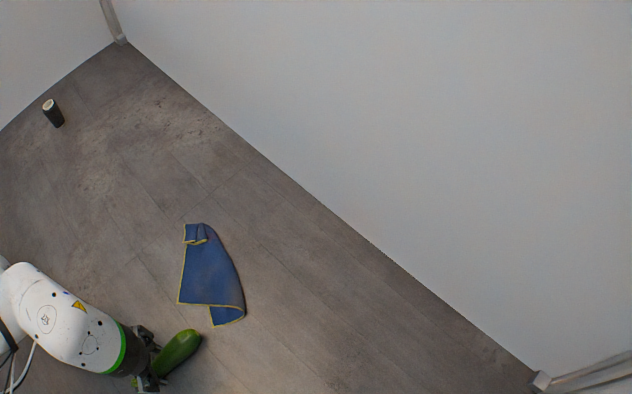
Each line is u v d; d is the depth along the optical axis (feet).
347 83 1.835
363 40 1.556
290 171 3.094
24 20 3.234
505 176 1.442
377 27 1.447
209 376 2.283
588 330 1.523
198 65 3.116
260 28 2.059
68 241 2.847
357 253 2.789
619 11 0.695
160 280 2.676
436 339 2.402
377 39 1.494
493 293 2.023
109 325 1.592
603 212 1.129
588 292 1.399
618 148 0.947
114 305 2.546
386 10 1.352
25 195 3.131
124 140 3.474
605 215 1.127
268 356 2.374
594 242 1.235
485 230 1.750
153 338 2.234
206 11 2.382
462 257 2.046
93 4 3.930
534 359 2.097
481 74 1.229
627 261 1.129
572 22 0.840
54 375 2.163
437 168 1.745
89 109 3.775
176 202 3.061
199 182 3.168
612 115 0.906
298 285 2.661
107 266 2.728
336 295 2.614
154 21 3.257
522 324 1.975
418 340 2.407
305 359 2.362
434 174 1.790
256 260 2.772
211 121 3.557
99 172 3.262
